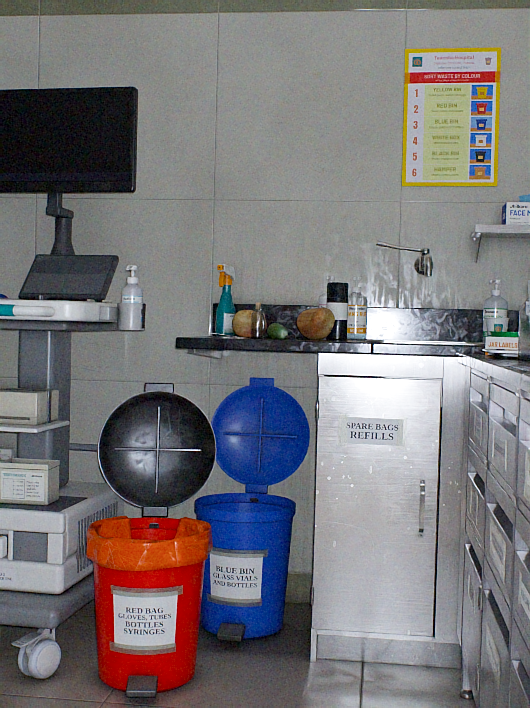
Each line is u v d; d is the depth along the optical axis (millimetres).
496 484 1691
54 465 2482
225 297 2884
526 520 1350
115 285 3017
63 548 2360
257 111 2943
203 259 2978
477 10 2851
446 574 2384
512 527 1617
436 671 2406
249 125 2948
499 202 2859
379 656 2454
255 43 2938
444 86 2867
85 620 2740
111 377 3027
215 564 2594
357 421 2399
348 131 2910
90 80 3007
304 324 2615
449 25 2862
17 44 3034
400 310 2884
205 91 2962
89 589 2460
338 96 2910
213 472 2994
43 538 2365
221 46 2951
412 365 2379
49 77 3024
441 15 2864
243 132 2951
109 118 2702
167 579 2183
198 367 2990
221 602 2595
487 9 2847
